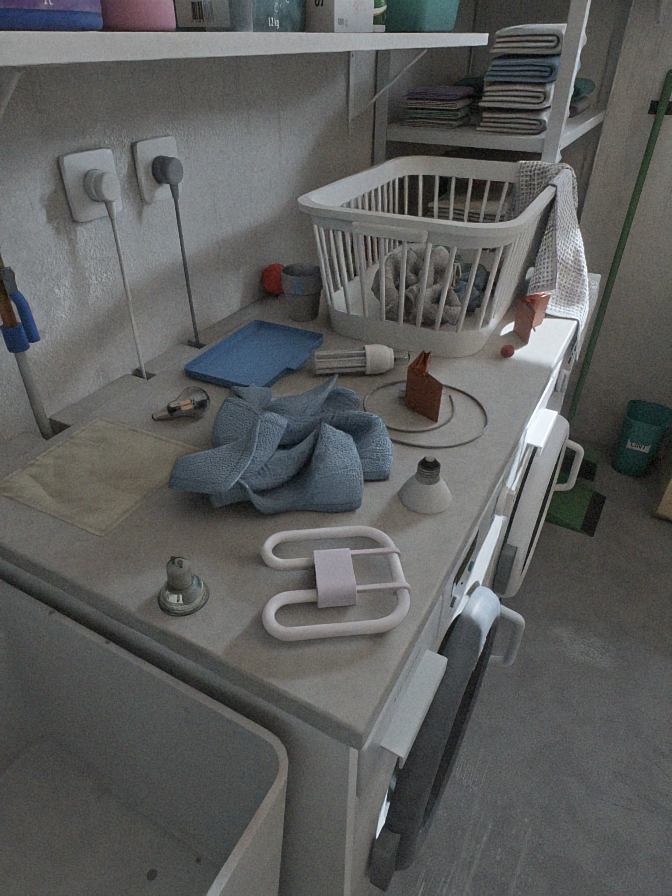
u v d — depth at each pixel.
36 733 0.807
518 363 0.989
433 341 0.993
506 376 0.952
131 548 0.633
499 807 1.261
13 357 0.775
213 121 0.974
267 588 0.587
